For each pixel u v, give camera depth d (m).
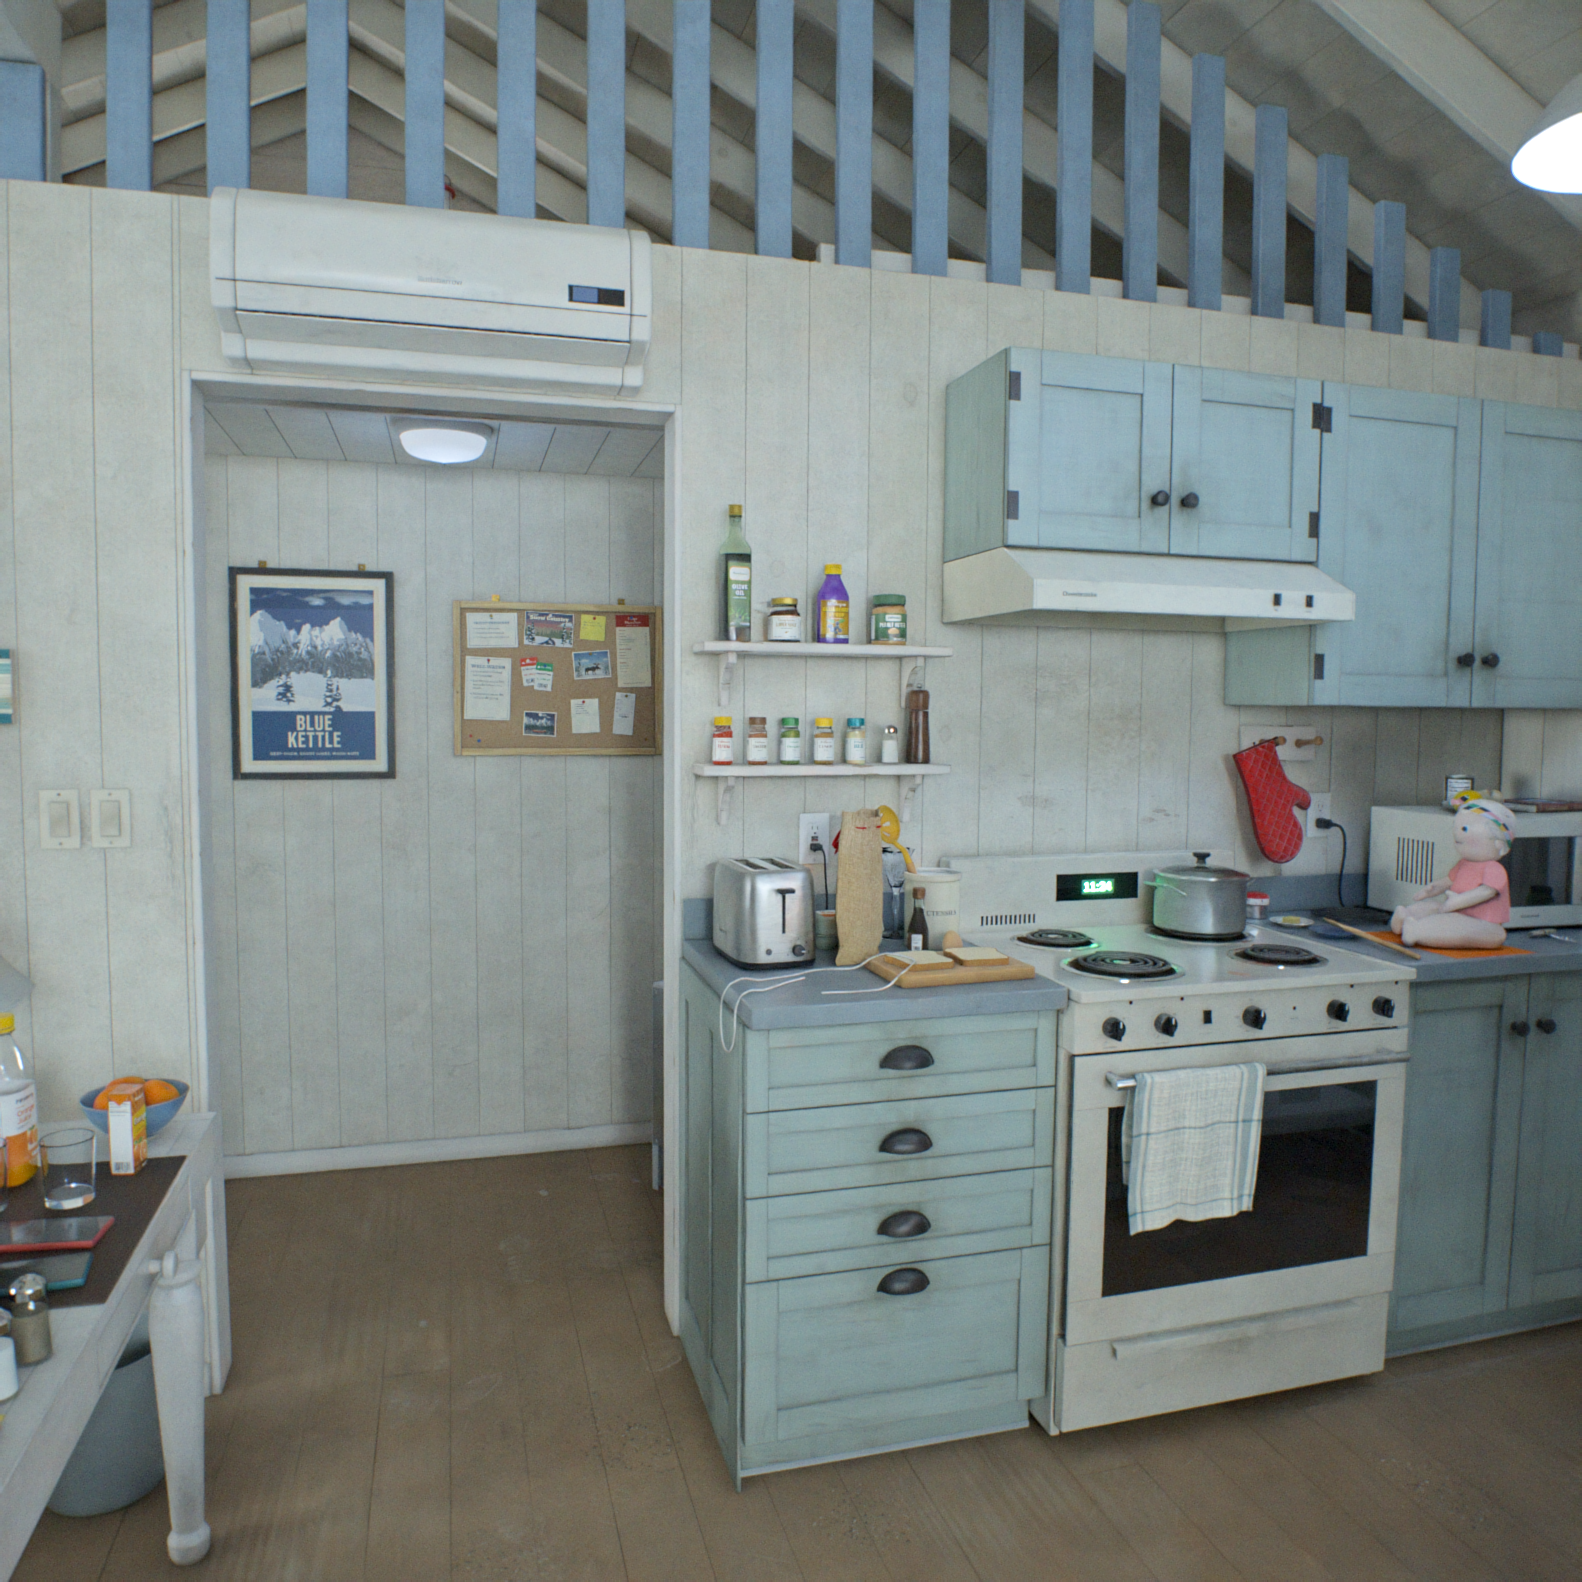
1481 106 3.043
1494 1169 2.505
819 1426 2.112
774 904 2.260
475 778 3.596
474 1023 3.647
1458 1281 2.511
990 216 3.054
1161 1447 2.236
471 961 3.631
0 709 2.172
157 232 2.198
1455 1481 2.122
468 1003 3.637
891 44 3.916
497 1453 2.205
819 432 2.579
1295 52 3.320
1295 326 2.890
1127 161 3.161
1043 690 2.771
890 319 2.605
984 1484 2.128
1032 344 2.702
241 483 3.357
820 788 2.638
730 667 2.494
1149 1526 2.013
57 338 2.166
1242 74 3.485
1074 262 3.117
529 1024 3.694
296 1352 2.541
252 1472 2.131
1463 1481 2.122
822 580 2.605
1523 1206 2.536
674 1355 2.556
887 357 2.609
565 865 3.689
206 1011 2.327
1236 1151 2.164
